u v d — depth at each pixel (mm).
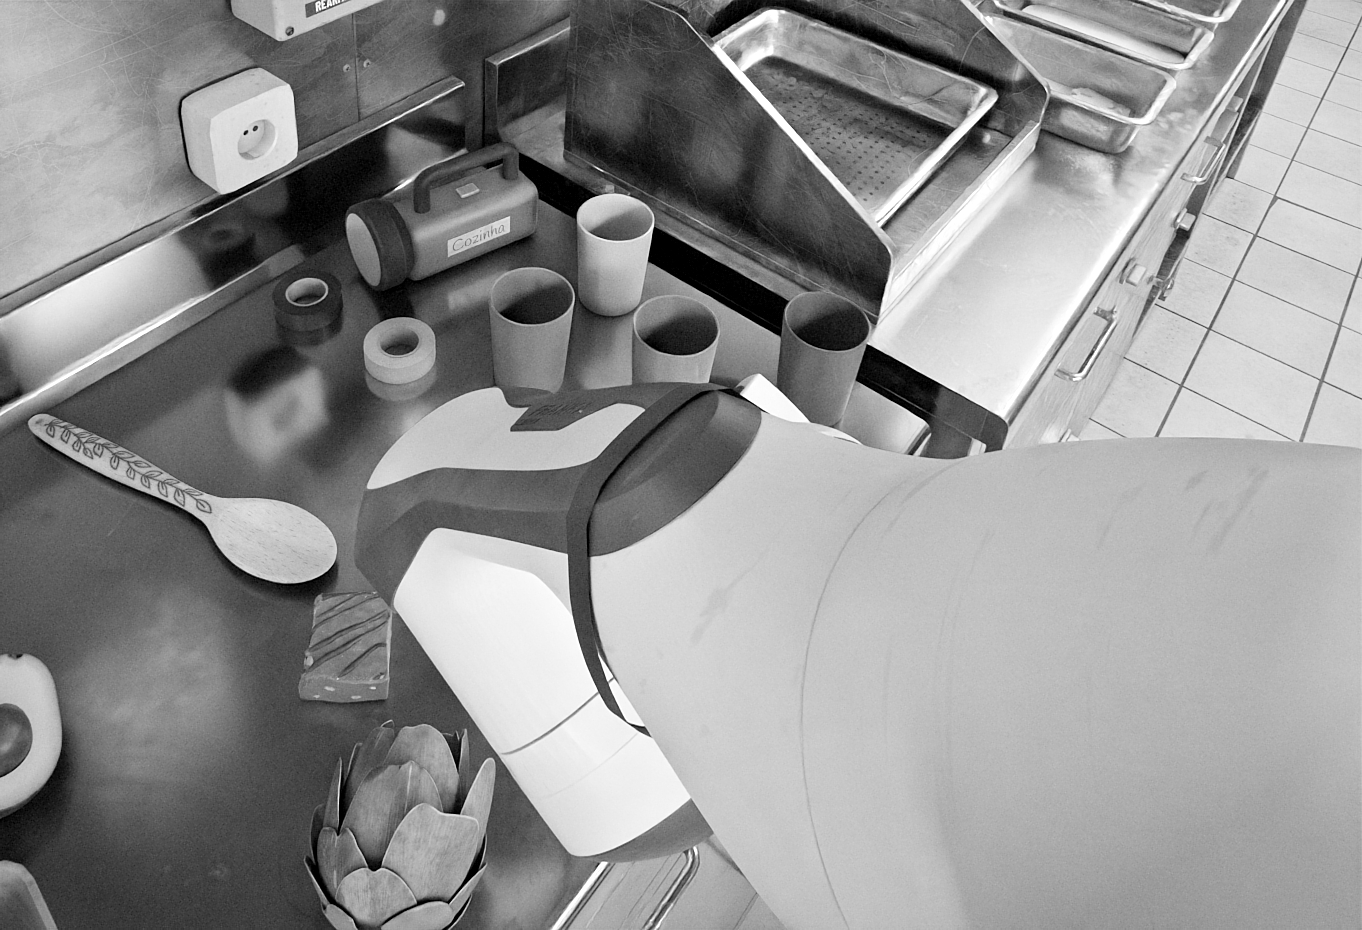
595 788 391
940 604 187
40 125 853
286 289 1023
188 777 675
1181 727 143
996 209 1232
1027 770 159
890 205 1097
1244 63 1577
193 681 726
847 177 1245
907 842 177
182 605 771
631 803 388
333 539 808
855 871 190
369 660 718
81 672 726
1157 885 140
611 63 1160
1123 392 2227
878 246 1020
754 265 1123
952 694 175
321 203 1098
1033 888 156
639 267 1025
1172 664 148
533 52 1287
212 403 927
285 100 976
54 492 843
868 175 1251
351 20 1072
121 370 952
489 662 401
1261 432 2157
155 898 620
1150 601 156
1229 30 1659
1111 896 145
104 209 926
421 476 405
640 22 1112
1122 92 1427
